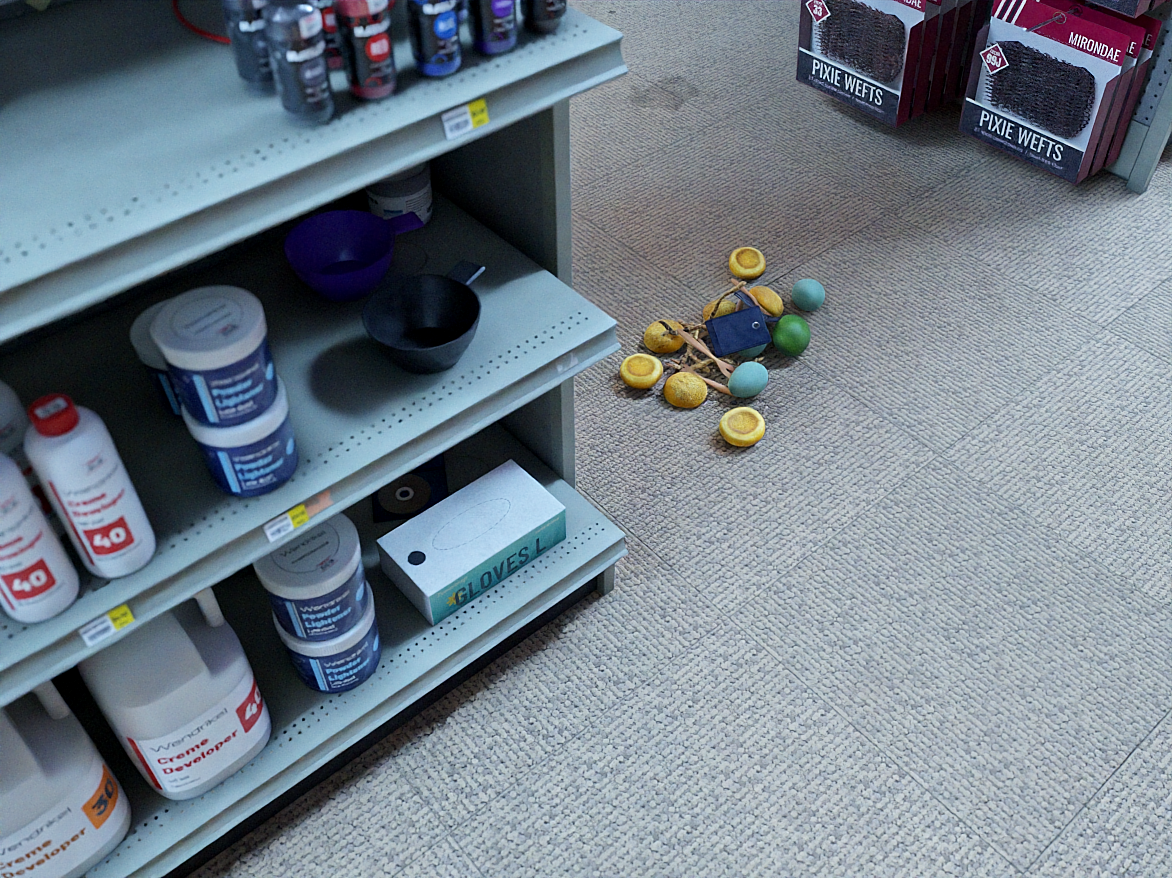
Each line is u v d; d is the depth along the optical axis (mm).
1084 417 1898
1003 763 1450
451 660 1414
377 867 1355
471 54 983
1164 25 2168
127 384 1184
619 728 1487
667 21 2946
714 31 2905
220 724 1213
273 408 1021
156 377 1101
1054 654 1567
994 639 1584
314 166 871
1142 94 2266
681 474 1809
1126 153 2348
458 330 1229
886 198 2363
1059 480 1797
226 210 840
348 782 1434
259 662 1390
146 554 1009
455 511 1478
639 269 2192
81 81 951
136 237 800
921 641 1582
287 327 1249
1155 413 1905
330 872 1352
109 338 1237
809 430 1878
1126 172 2369
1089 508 1756
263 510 1060
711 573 1668
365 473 1115
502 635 1453
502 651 1556
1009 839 1379
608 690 1528
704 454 1840
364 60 893
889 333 2054
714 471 1813
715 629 1598
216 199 827
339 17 873
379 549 1450
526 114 974
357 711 1342
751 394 1907
